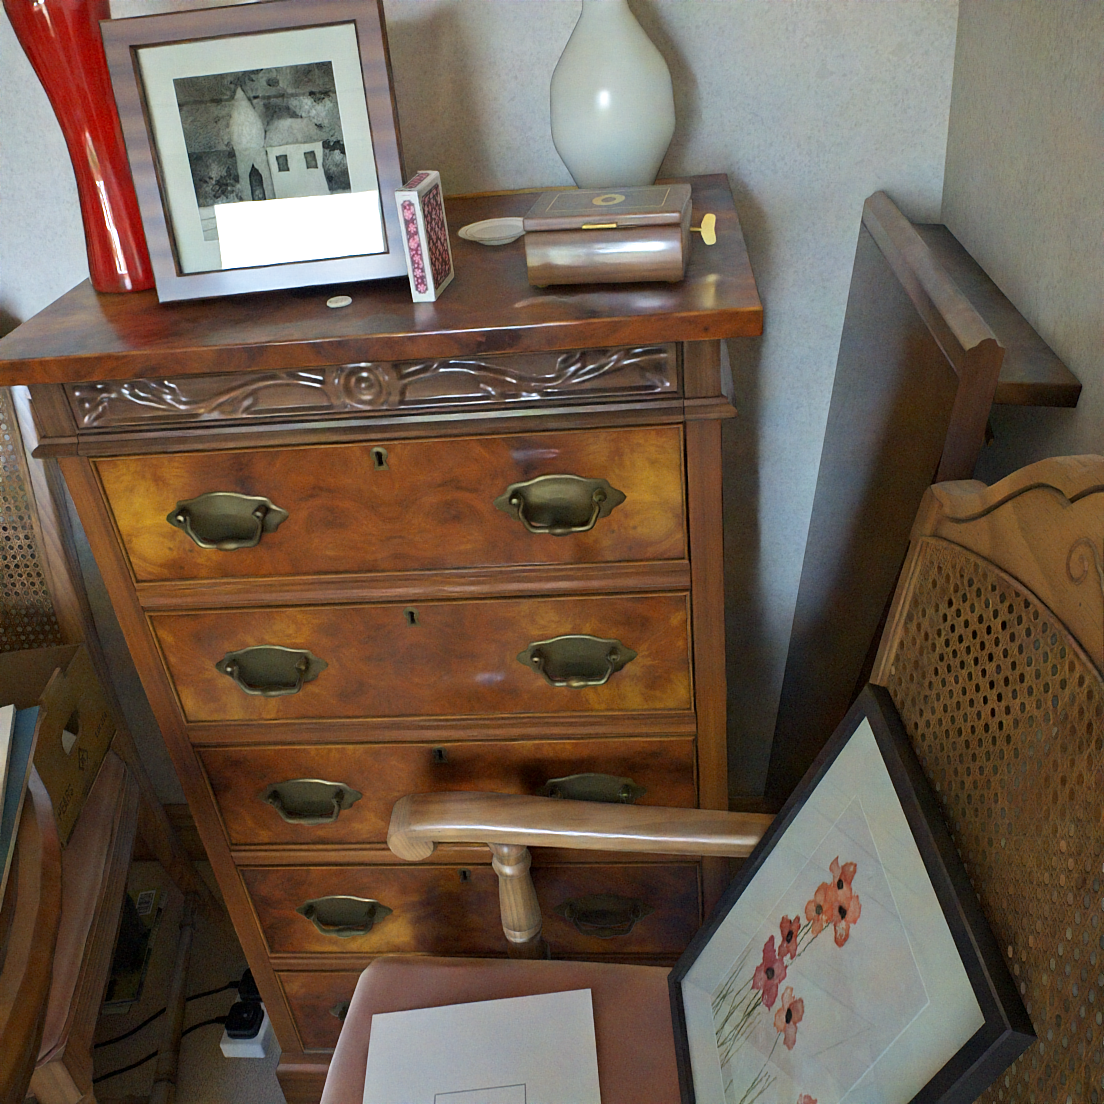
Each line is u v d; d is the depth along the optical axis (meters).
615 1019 0.994
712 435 0.897
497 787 1.134
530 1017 0.999
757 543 1.456
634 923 1.209
